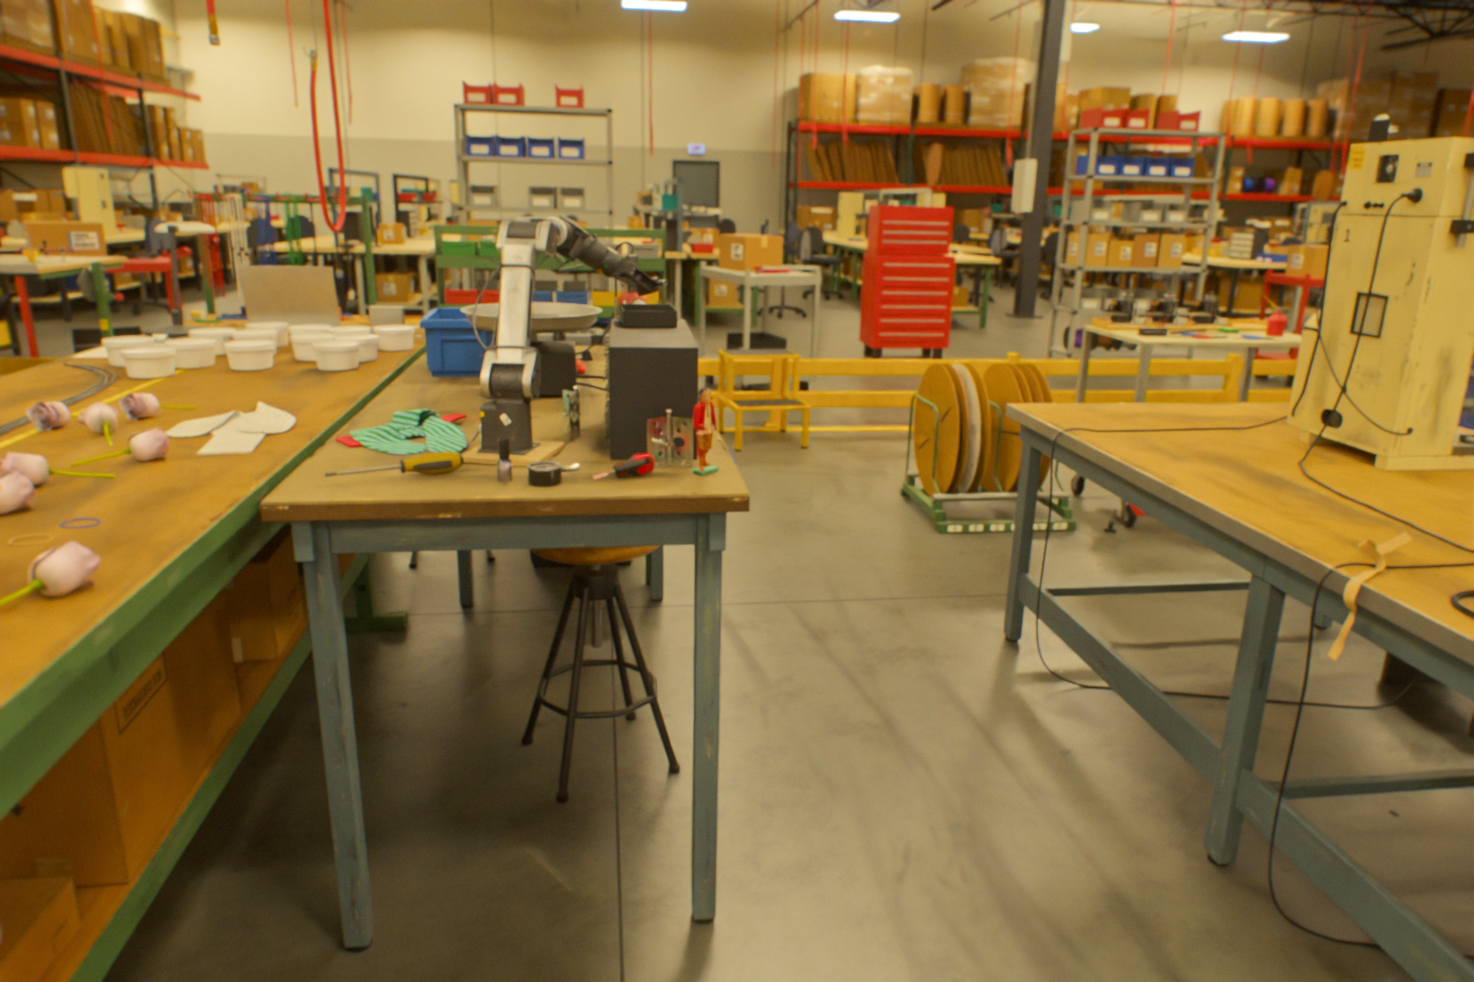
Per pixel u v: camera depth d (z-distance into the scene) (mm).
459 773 2399
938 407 4360
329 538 1608
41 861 1510
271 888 1989
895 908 1977
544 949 1846
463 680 2858
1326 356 2522
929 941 1890
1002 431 4395
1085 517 4515
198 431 1929
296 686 2799
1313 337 2601
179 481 1622
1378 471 2367
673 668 2963
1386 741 2653
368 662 2952
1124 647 3183
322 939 1857
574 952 1840
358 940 1819
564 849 2130
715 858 1879
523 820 2225
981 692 2864
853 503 4637
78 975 1372
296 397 2300
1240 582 3268
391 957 1817
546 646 3087
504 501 1580
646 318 2024
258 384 2441
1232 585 3266
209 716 1882
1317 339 2560
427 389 2432
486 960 1816
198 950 1822
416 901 1962
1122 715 2754
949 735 2627
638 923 1918
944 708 2768
